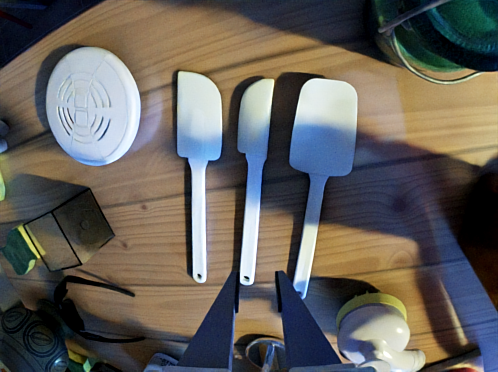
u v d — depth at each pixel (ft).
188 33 0.931
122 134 1.003
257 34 0.885
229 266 1.236
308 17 0.829
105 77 0.935
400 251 1.031
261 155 0.994
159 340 1.562
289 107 0.948
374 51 0.819
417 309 1.103
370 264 1.080
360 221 1.029
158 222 1.242
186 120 1.020
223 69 0.952
